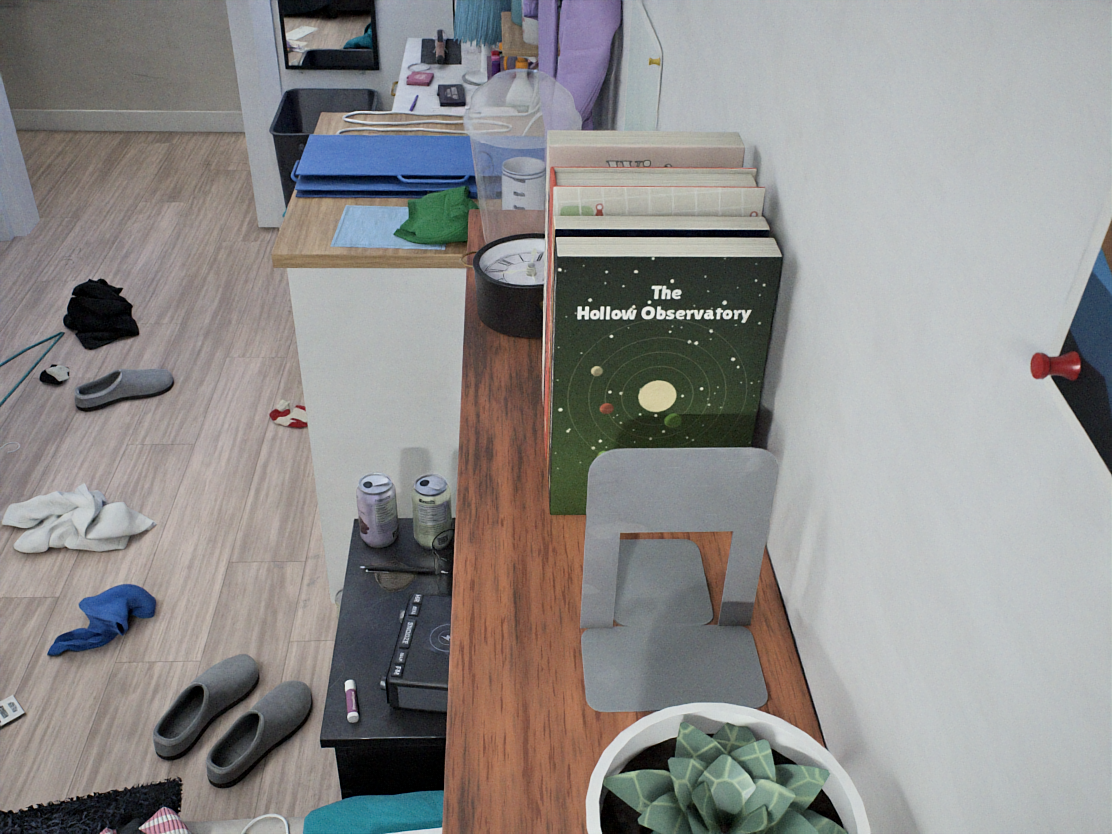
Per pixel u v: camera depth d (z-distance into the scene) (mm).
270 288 3714
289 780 2144
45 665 2361
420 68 3314
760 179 716
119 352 3367
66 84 4687
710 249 620
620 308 630
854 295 529
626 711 591
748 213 664
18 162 3902
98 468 2909
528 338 898
